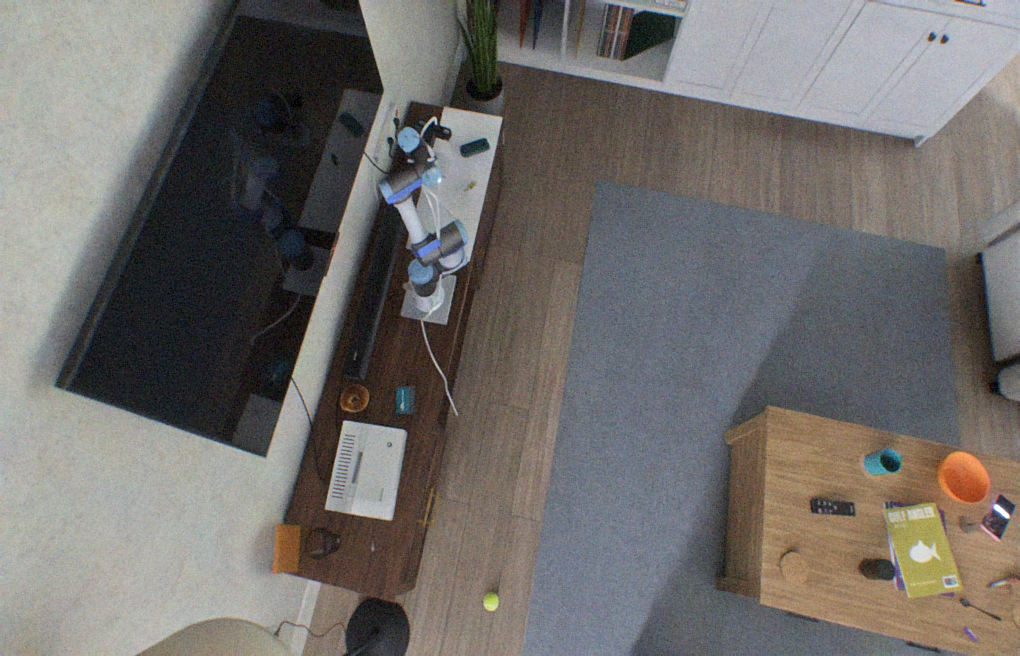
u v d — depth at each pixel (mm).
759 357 2559
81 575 986
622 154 2925
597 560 2275
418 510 1942
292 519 1793
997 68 2430
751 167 2903
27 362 812
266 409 1425
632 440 2434
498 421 2465
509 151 2927
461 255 1846
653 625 2198
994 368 2553
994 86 3086
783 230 2775
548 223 2788
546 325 2612
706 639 2182
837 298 2657
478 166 2230
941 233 2781
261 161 1208
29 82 743
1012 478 1938
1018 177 2892
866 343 2584
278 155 1273
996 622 1790
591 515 2332
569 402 2488
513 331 2602
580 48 3016
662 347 2573
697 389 2509
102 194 893
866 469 1932
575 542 2297
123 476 1049
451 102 3030
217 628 961
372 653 2145
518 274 2697
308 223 1481
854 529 1882
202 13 1047
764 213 2806
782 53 2613
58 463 897
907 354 2567
